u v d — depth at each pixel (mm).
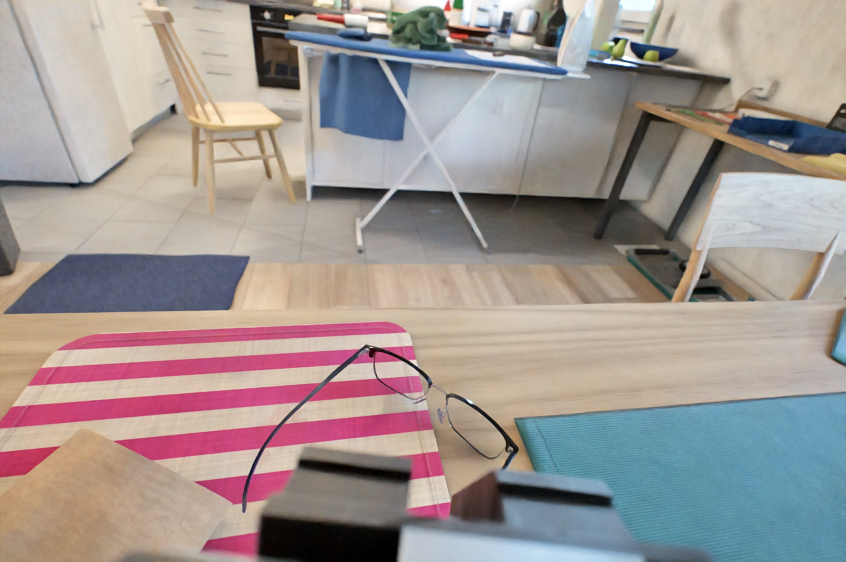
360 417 317
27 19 1706
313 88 2026
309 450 89
